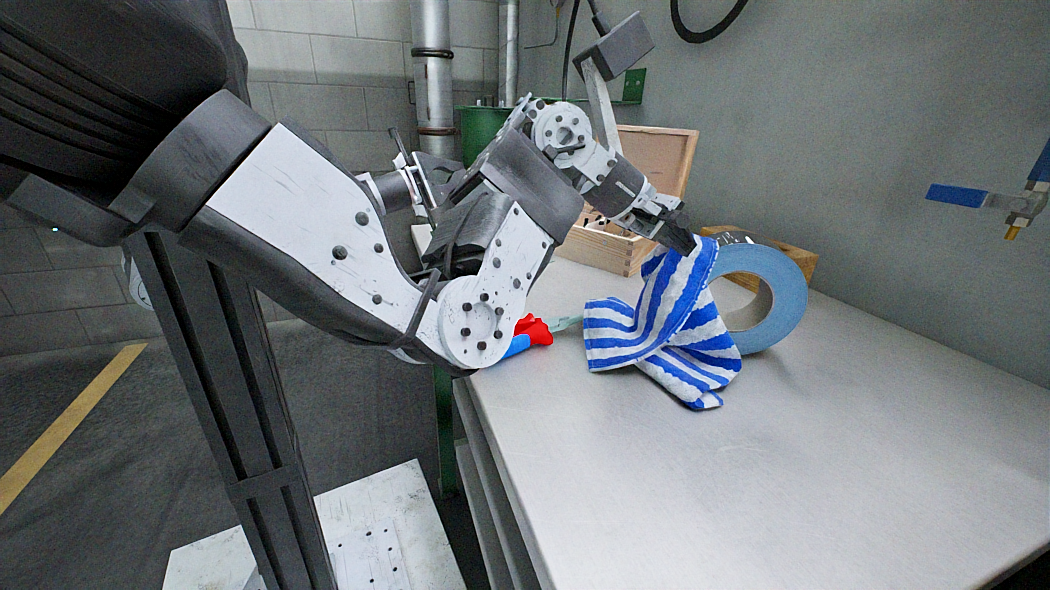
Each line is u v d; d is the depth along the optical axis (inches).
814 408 16.02
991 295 19.63
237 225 6.55
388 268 8.39
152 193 6.24
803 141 27.20
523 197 11.99
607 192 15.04
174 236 11.50
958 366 19.09
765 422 15.21
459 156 86.30
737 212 32.81
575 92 55.19
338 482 51.23
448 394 43.92
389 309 8.32
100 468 51.91
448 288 9.43
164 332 12.28
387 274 8.36
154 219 6.71
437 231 12.03
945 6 19.96
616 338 19.05
